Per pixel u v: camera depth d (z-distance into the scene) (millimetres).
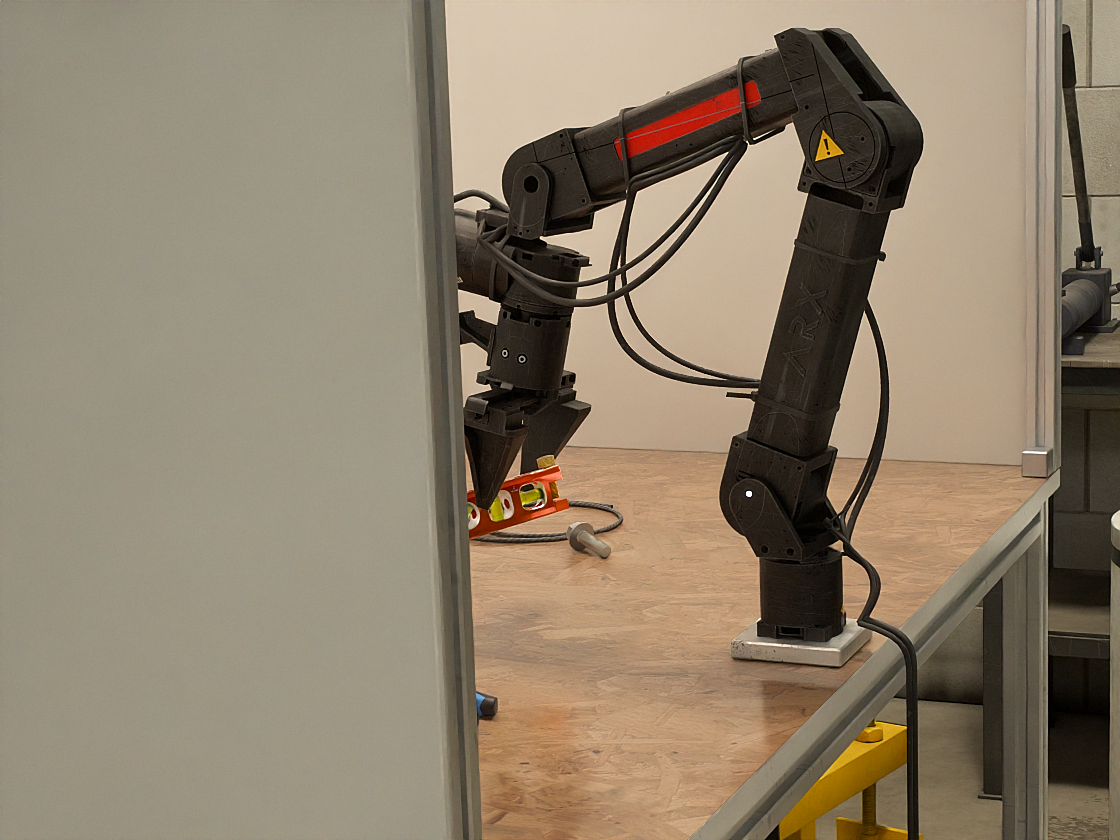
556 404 1640
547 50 2316
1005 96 2117
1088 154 3849
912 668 1478
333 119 838
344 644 877
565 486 2153
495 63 2345
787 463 1465
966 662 4102
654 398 2333
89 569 927
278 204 855
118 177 885
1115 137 3825
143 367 896
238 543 891
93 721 940
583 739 1329
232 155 860
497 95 2351
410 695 868
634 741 1321
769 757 1281
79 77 885
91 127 887
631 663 1496
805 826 2665
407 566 858
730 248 2266
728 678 1451
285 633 889
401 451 850
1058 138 2092
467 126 2372
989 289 2156
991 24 2111
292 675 891
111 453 911
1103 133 3832
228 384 880
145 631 919
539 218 1529
